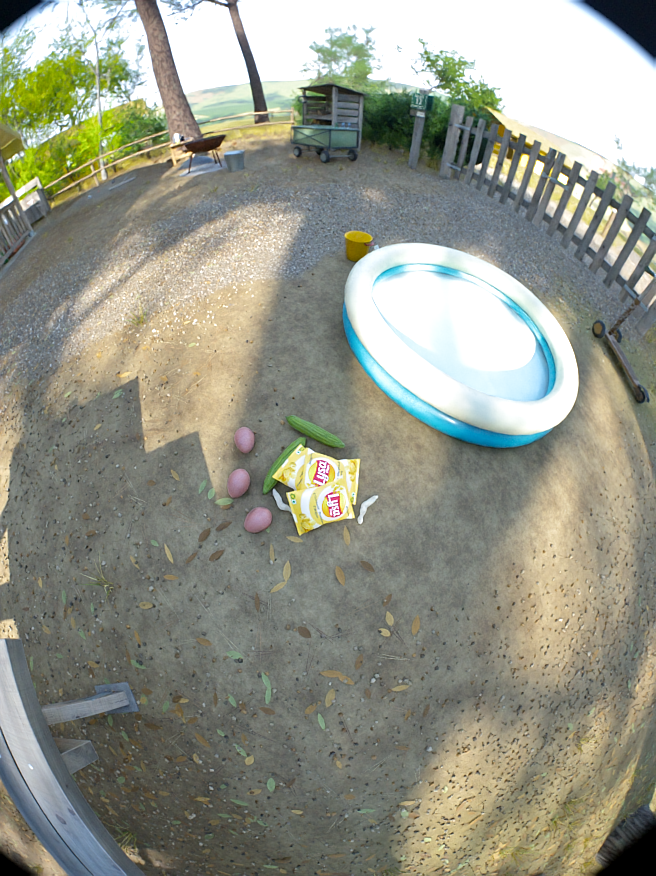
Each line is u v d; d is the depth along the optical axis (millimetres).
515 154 1566
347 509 733
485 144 2197
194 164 3000
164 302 1174
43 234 2534
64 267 1579
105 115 3173
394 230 1538
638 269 1088
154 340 1049
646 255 938
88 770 316
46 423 872
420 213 1762
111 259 1490
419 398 809
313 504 691
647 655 400
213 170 2653
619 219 1013
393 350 775
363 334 840
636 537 649
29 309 1333
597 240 2930
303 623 622
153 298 1196
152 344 1044
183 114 3196
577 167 1070
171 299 1181
